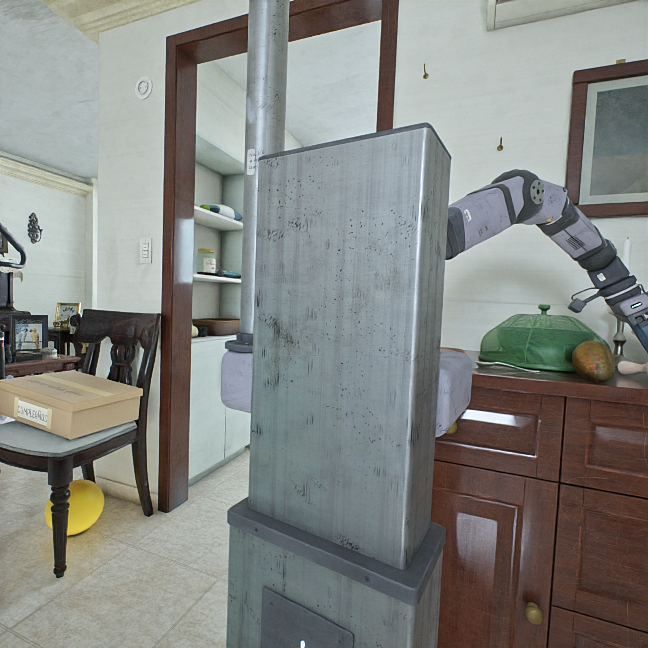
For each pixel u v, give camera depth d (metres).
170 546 1.515
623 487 0.726
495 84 1.189
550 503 0.772
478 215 0.565
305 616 0.373
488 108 1.198
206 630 1.140
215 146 1.978
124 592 1.272
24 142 3.766
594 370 0.750
